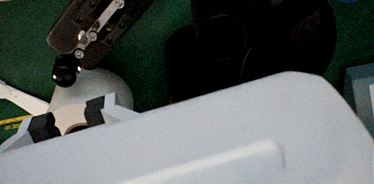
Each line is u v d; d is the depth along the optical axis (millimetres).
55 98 388
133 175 103
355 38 400
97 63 398
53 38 378
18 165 122
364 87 395
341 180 81
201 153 105
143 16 379
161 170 103
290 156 94
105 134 126
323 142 95
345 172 83
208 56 334
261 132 106
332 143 93
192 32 375
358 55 413
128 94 419
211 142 108
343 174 82
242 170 98
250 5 372
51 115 180
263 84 130
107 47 387
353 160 86
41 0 362
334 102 110
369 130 395
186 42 364
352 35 397
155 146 113
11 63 405
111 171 107
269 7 374
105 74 407
